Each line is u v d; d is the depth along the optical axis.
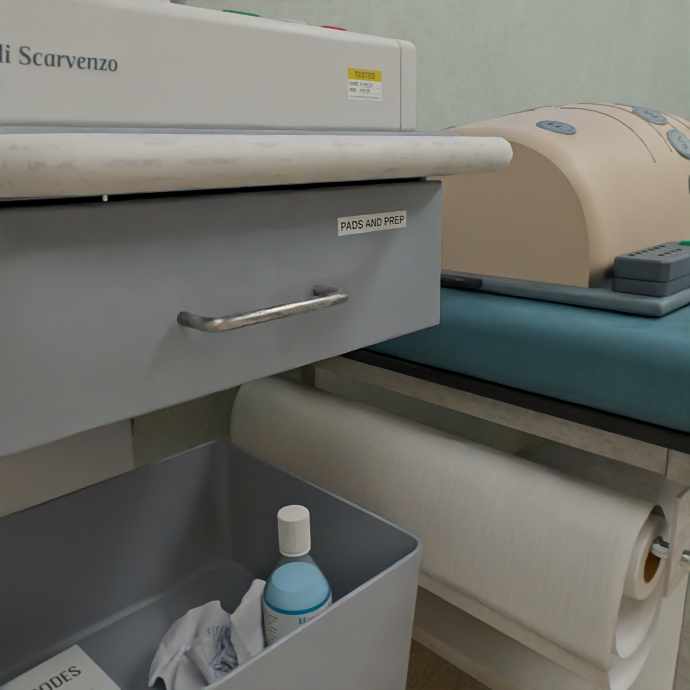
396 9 1.059
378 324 0.479
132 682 0.577
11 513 0.581
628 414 0.492
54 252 0.307
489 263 0.639
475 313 0.575
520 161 0.592
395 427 0.699
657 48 1.768
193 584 0.708
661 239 0.641
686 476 0.505
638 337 0.479
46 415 0.319
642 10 1.665
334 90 0.436
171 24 0.349
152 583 0.686
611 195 0.584
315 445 0.754
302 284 0.420
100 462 0.632
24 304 0.302
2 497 0.573
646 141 0.656
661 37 1.773
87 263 0.319
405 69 0.480
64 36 0.312
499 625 0.608
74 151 0.221
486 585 0.597
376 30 1.037
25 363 0.307
